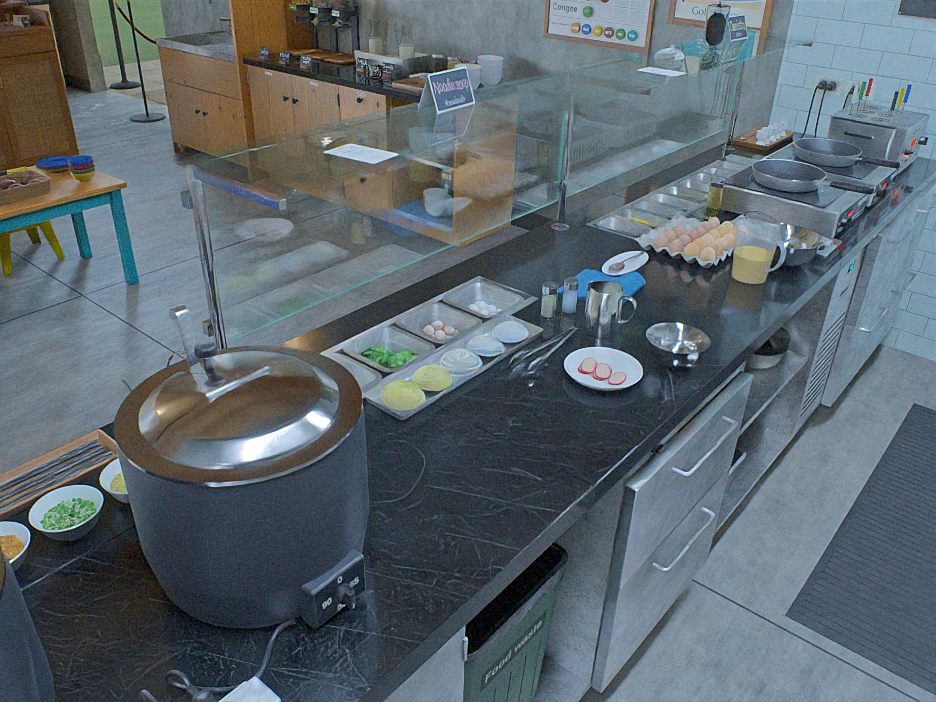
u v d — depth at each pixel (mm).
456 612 1133
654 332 1772
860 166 2807
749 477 2613
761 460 2695
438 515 1308
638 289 2065
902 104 3286
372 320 1897
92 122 6873
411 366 1714
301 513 999
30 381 3248
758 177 2571
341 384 1126
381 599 1148
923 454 2965
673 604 2307
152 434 994
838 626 2243
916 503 2717
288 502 977
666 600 2078
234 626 1077
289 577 1037
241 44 5092
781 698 2036
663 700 2025
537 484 1384
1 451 2840
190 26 6364
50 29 5345
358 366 1704
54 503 1255
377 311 1938
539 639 1718
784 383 2518
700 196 2788
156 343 3549
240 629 1093
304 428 1010
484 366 1690
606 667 1851
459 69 1787
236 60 5122
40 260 4303
